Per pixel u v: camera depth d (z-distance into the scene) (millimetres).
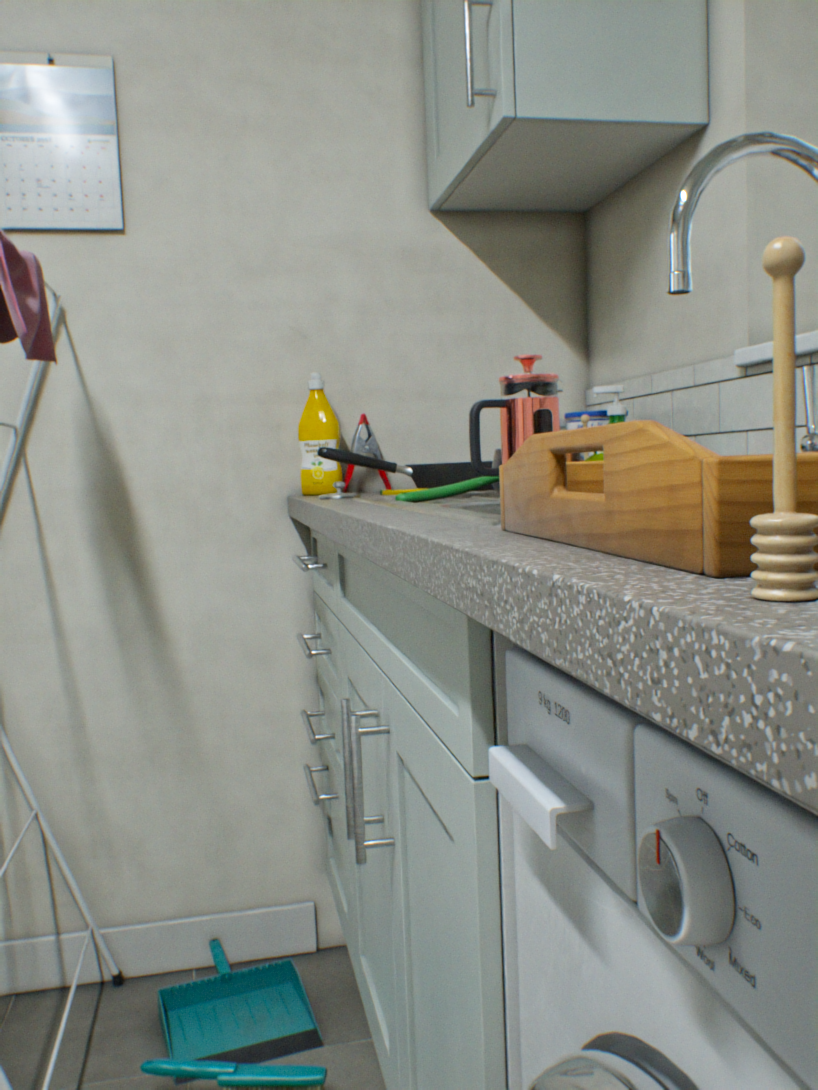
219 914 1875
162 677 1827
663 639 292
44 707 1787
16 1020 1714
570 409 1951
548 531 550
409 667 923
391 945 1132
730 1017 401
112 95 1725
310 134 1809
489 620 484
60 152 1713
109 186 1733
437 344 1887
